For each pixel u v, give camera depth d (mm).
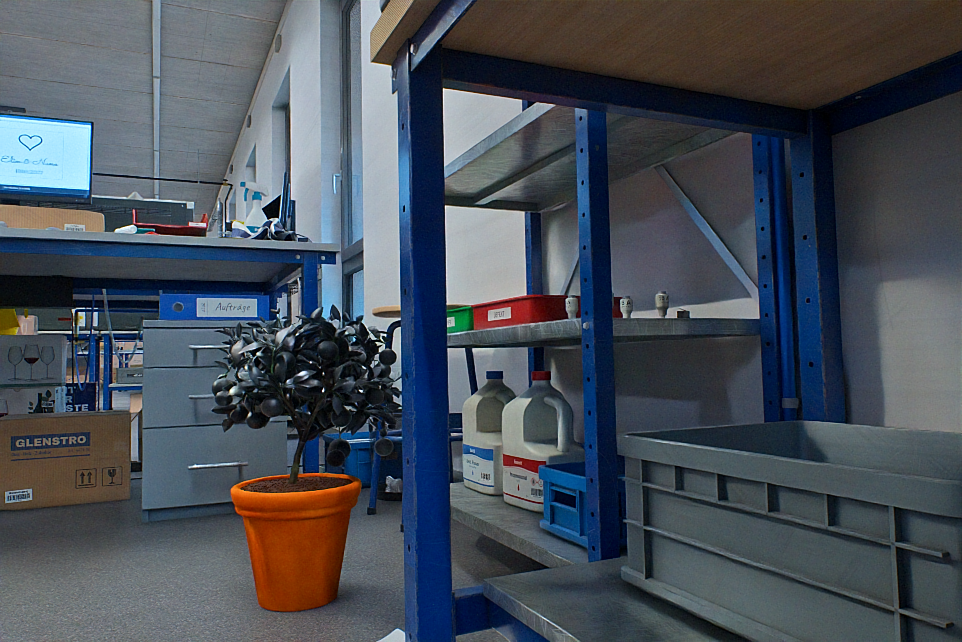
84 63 7259
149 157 10536
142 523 2123
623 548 1189
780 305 1222
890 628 515
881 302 1093
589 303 1081
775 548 611
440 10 765
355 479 1443
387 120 3451
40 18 6313
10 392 3101
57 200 2624
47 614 1348
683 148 1470
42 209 2405
